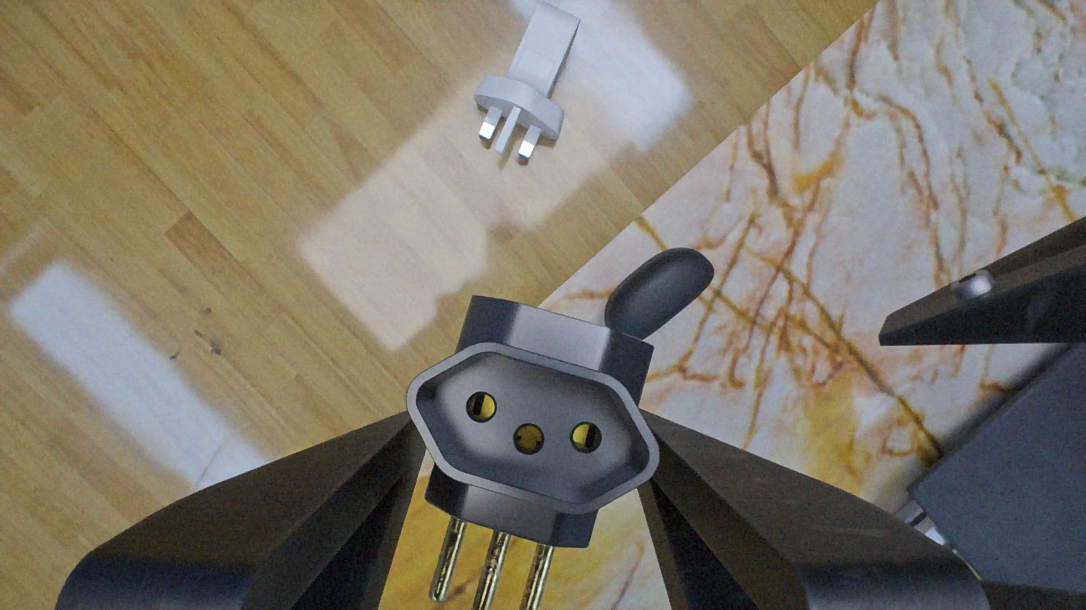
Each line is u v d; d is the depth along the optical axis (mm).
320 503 87
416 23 339
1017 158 363
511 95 302
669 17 344
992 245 368
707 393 372
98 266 347
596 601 384
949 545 361
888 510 384
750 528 81
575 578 381
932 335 82
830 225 363
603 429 113
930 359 375
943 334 81
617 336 129
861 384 375
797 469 379
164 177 343
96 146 340
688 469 104
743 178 358
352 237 351
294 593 80
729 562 88
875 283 368
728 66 348
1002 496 347
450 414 114
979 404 379
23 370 352
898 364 374
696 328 367
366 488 105
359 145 345
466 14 340
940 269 369
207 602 67
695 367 369
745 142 356
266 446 362
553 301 362
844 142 358
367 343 358
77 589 68
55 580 366
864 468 381
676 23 344
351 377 360
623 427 113
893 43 353
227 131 342
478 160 349
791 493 91
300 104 342
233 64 338
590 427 152
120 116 339
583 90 347
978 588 69
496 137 348
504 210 352
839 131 357
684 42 346
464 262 355
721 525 91
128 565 70
